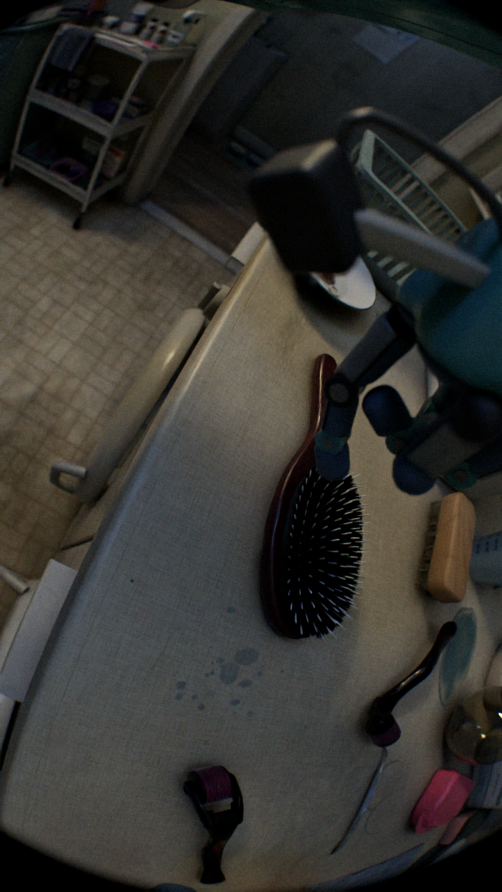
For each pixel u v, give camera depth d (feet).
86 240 4.248
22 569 2.799
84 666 0.487
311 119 6.509
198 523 0.684
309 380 0.987
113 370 3.926
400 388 1.247
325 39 4.734
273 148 7.348
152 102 3.472
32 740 0.388
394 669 0.822
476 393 0.301
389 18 0.262
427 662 0.802
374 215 0.228
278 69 5.645
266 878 0.398
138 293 4.434
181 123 3.803
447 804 0.642
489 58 0.220
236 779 0.478
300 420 0.918
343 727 0.685
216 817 0.394
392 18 0.256
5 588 2.657
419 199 1.656
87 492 1.886
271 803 0.528
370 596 0.857
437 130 5.757
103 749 0.441
